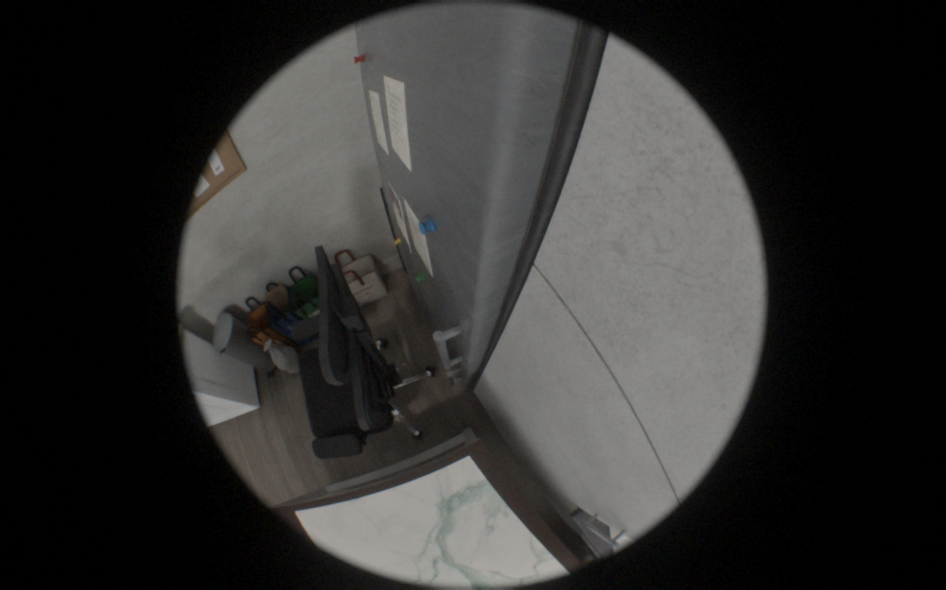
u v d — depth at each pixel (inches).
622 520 8.48
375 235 58.31
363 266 62.90
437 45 3.87
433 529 16.71
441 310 25.10
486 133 4.90
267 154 23.92
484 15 2.16
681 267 3.39
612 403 7.33
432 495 19.33
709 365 3.07
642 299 4.78
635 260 4.58
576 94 4.16
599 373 7.61
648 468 5.68
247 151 20.33
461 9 2.32
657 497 5.07
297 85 17.75
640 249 4.31
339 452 26.05
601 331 6.78
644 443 5.83
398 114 9.51
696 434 3.43
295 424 46.92
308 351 39.36
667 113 2.03
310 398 34.23
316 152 30.97
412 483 19.95
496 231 7.79
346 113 28.18
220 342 32.24
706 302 2.96
